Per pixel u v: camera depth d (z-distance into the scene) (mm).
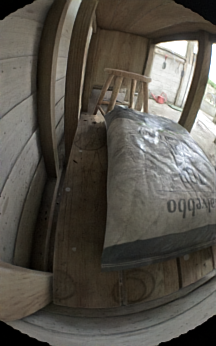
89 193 259
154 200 150
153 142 235
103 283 143
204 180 186
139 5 133
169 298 184
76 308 190
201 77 310
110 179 216
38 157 419
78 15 164
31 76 233
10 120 205
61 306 186
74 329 64
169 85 1874
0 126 174
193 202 154
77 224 211
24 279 65
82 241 191
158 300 201
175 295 191
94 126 446
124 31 601
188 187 169
